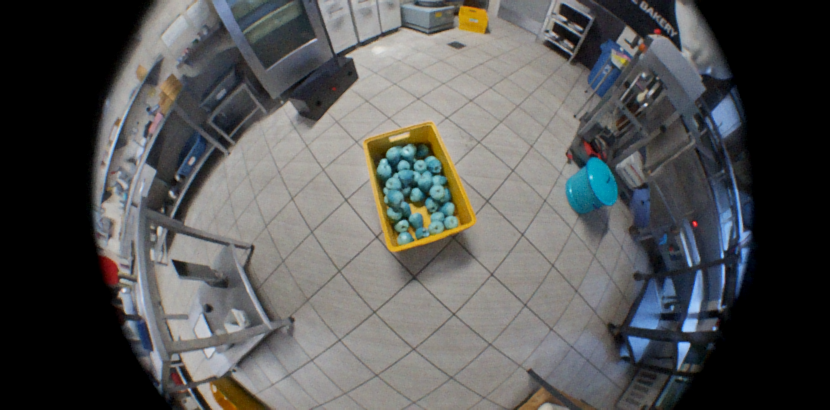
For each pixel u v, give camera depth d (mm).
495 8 2201
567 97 1480
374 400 623
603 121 1397
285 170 1157
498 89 1440
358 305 862
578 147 1079
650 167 582
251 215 1030
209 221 992
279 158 1198
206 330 451
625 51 1003
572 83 1607
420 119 1291
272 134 1295
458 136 1237
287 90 1523
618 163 919
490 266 939
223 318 534
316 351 733
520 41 1928
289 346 721
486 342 779
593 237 966
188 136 942
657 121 571
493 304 861
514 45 1846
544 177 1130
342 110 1346
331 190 1099
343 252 966
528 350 735
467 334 803
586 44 1557
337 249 971
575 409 215
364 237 999
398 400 632
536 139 1245
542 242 975
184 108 730
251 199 1075
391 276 925
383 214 830
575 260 920
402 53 1657
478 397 629
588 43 1515
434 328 822
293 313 815
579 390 509
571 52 1642
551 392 406
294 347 724
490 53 1698
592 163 866
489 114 1320
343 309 849
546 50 1904
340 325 812
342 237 996
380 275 926
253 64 878
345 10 1210
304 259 942
